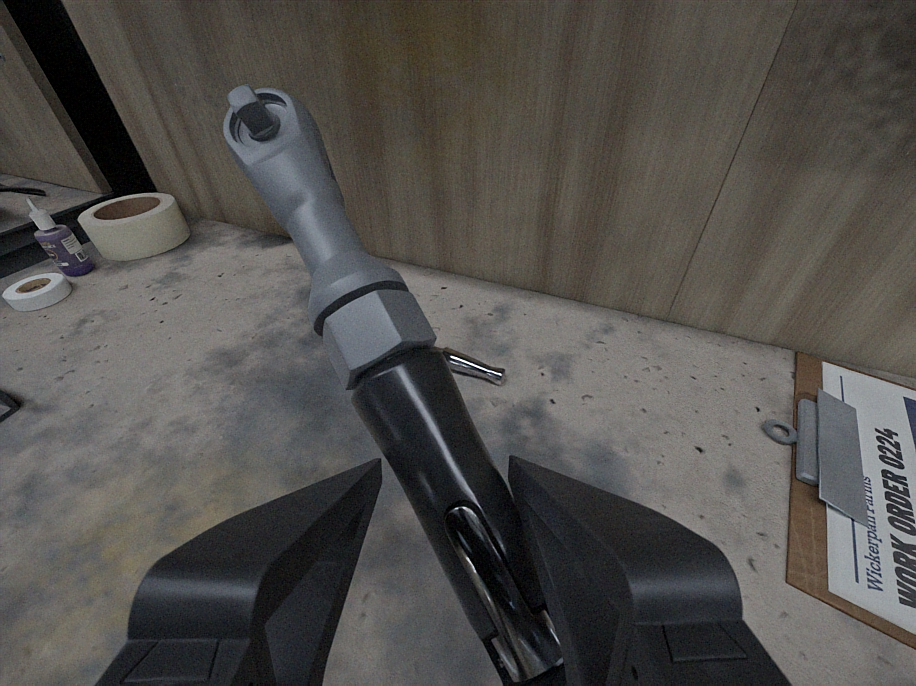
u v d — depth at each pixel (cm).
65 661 18.8
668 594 6.3
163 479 26.3
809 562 21.8
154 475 26.6
